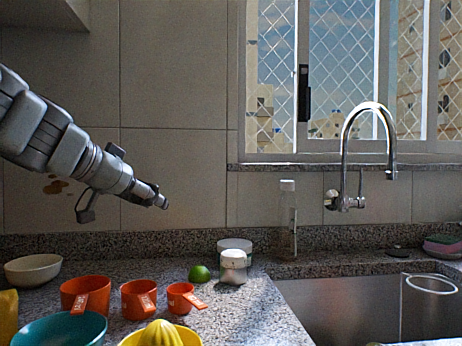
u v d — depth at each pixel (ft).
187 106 2.923
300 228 3.039
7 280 2.139
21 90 1.261
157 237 2.851
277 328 1.710
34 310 1.884
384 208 3.226
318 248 3.069
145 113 2.872
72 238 2.749
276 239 3.008
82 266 2.631
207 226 2.977
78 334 1.513
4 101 1.206
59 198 2.788
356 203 2.900
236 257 2.267
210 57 2.942
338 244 3.097
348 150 3.241
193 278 2.316
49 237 2.723
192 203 2.952
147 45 2.860
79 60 2.782
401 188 3.247
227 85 2.973
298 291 2.677
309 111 3.087
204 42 2.931
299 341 1.591
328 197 3.094
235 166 2.942
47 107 1.368
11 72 1.204
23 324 1.728
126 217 2.871
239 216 3.017
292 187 2.766
